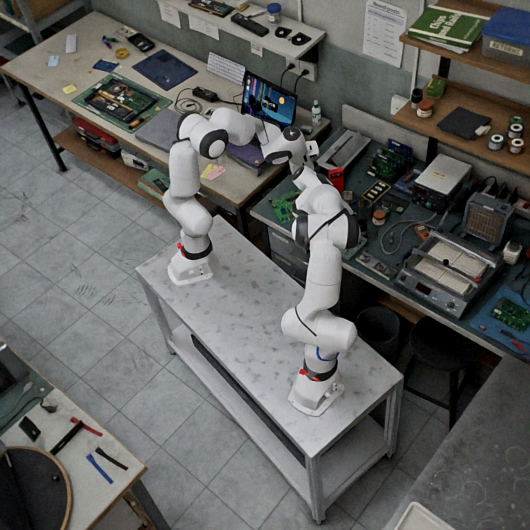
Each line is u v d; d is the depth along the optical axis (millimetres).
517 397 2161
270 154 2602
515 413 2128
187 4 3109
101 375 3329
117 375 3319
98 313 3577
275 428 2793
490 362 2976
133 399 3225
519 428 2097
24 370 2414
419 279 2457
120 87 3523
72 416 2317
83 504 2124
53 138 4167
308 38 2839
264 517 2813
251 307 2645
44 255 3883
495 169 2710
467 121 2359
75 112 3464
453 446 2078
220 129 2312
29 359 3435
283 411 2345
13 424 2325
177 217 2523
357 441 2820
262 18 2980
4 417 2345
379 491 2834
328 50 2947
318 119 3163
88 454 2225
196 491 2911
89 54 3763
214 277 2762
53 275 3779
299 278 3031
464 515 1951
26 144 4536
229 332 2579
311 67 3044
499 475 2013
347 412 2319
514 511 1948
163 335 3236
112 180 4238
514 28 1996
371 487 2847
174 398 3204
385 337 3268
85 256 3848
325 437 2270
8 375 2362
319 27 2897
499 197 2733
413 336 2744
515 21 2016
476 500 1974
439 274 2453
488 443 2075
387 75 2809
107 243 3896
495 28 2007
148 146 3230
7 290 3741
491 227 2531
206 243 2661
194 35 3548
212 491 2903
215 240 2894
